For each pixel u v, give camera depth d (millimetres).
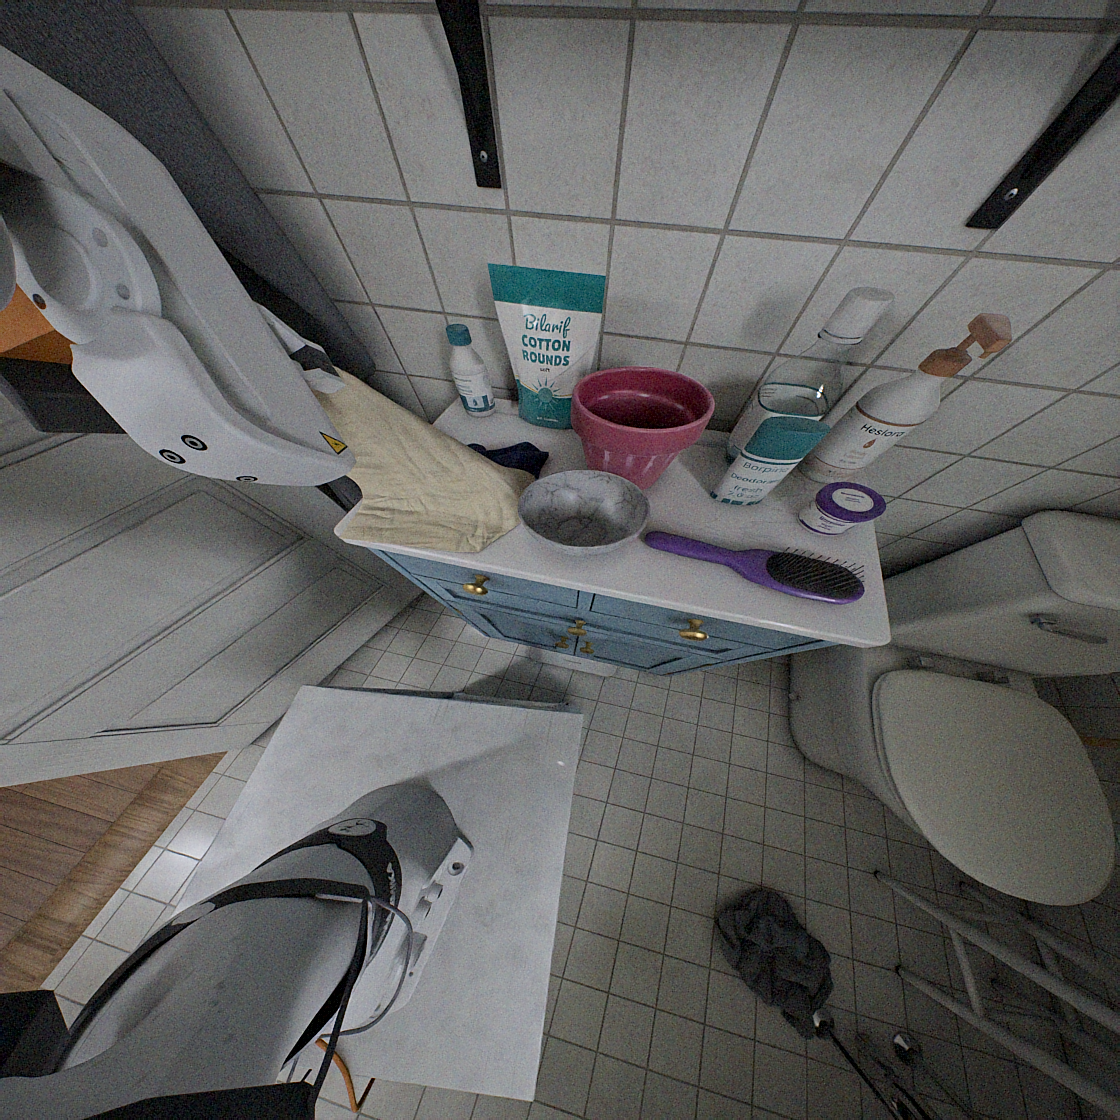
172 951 169
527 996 310
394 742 419
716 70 237
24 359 144
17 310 135
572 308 345
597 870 854
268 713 963
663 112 258
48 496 414
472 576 455
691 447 472
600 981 754
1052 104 221
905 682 694
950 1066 700
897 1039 714
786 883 847
